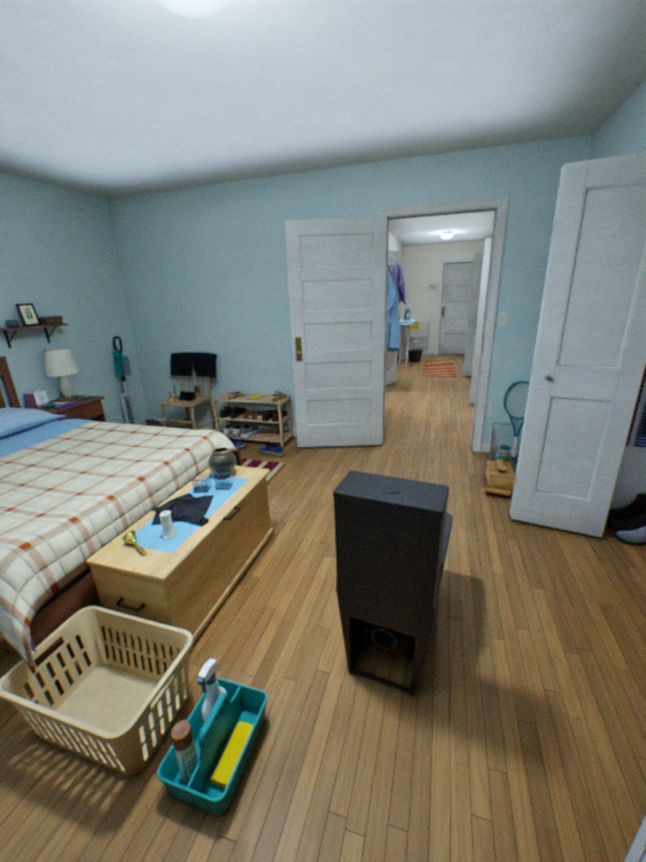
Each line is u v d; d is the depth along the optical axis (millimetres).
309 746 1254
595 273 1868
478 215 5293
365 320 3331
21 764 1224
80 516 1564
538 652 1550
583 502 2210
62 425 2749
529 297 3000
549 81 1898
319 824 1064
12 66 1620
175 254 3778
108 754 1147
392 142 2626
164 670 1531
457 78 1851
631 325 1858
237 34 1487
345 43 1565
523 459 2290
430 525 1137
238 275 3655
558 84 1928
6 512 1628
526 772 1162
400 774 1170
